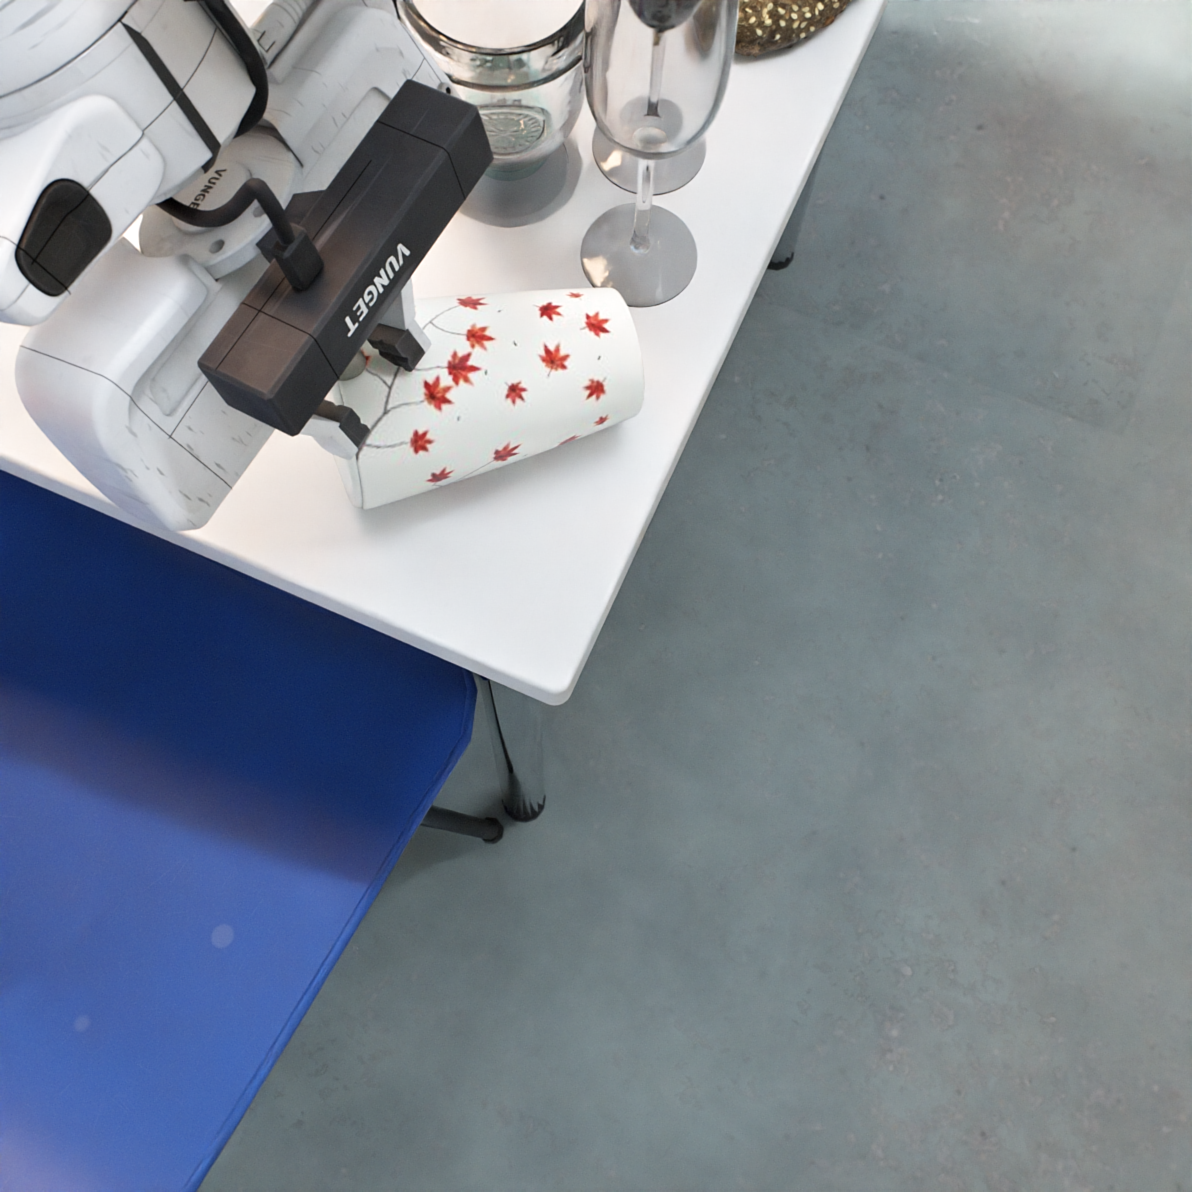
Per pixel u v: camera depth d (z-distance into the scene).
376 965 1.296
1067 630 1.419
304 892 0.855
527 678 0.632
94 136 0.415
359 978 1.292
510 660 0.634
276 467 0.661
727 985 1.299
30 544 0.935
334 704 0.899
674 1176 1.246
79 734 0.902
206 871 0.869
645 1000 1.293
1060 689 1.399
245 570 0.661
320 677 0.908
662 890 1.325
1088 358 1.518
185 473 0.495
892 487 1.464
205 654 0.917
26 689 0.909
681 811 1.349
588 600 0.644
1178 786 1.371
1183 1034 1.298
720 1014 1.291
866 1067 1.280
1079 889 1.337
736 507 1.452
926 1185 1.251
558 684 0.631
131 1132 0.815
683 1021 1.288
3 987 0.853
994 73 1.631
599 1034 1.282
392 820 0.862
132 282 0.472
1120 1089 1.281
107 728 0.902
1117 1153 1.264
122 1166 0.807
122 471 0.473
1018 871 1.340
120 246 0.486
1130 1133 1.270
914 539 1.446
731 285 0.699
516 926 1.310
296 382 0.447
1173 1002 1.307
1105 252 1.560
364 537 0.651
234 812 0.880
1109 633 1.420
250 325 0.449
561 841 1.337
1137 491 1.470
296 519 0.653
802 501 1.457
